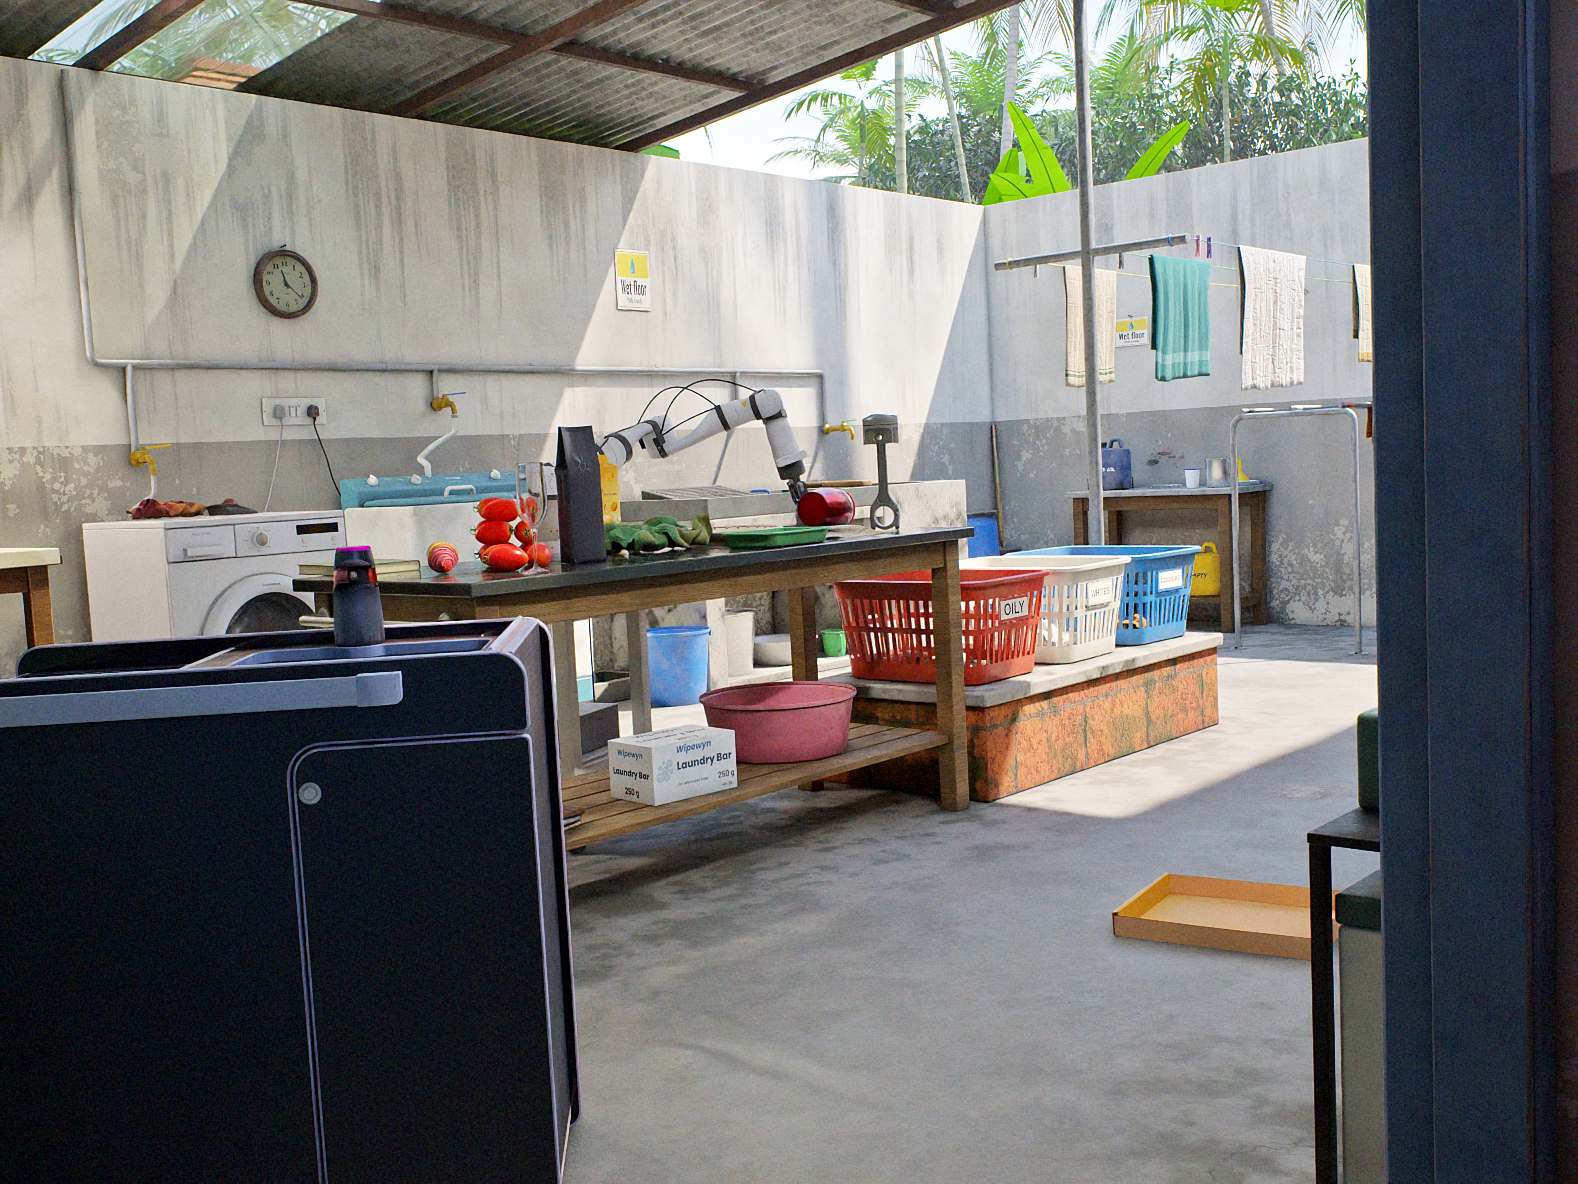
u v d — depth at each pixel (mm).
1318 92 33591
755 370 7278
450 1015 1787
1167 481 8094
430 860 1770
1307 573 7638
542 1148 1809
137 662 2111
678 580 3290
